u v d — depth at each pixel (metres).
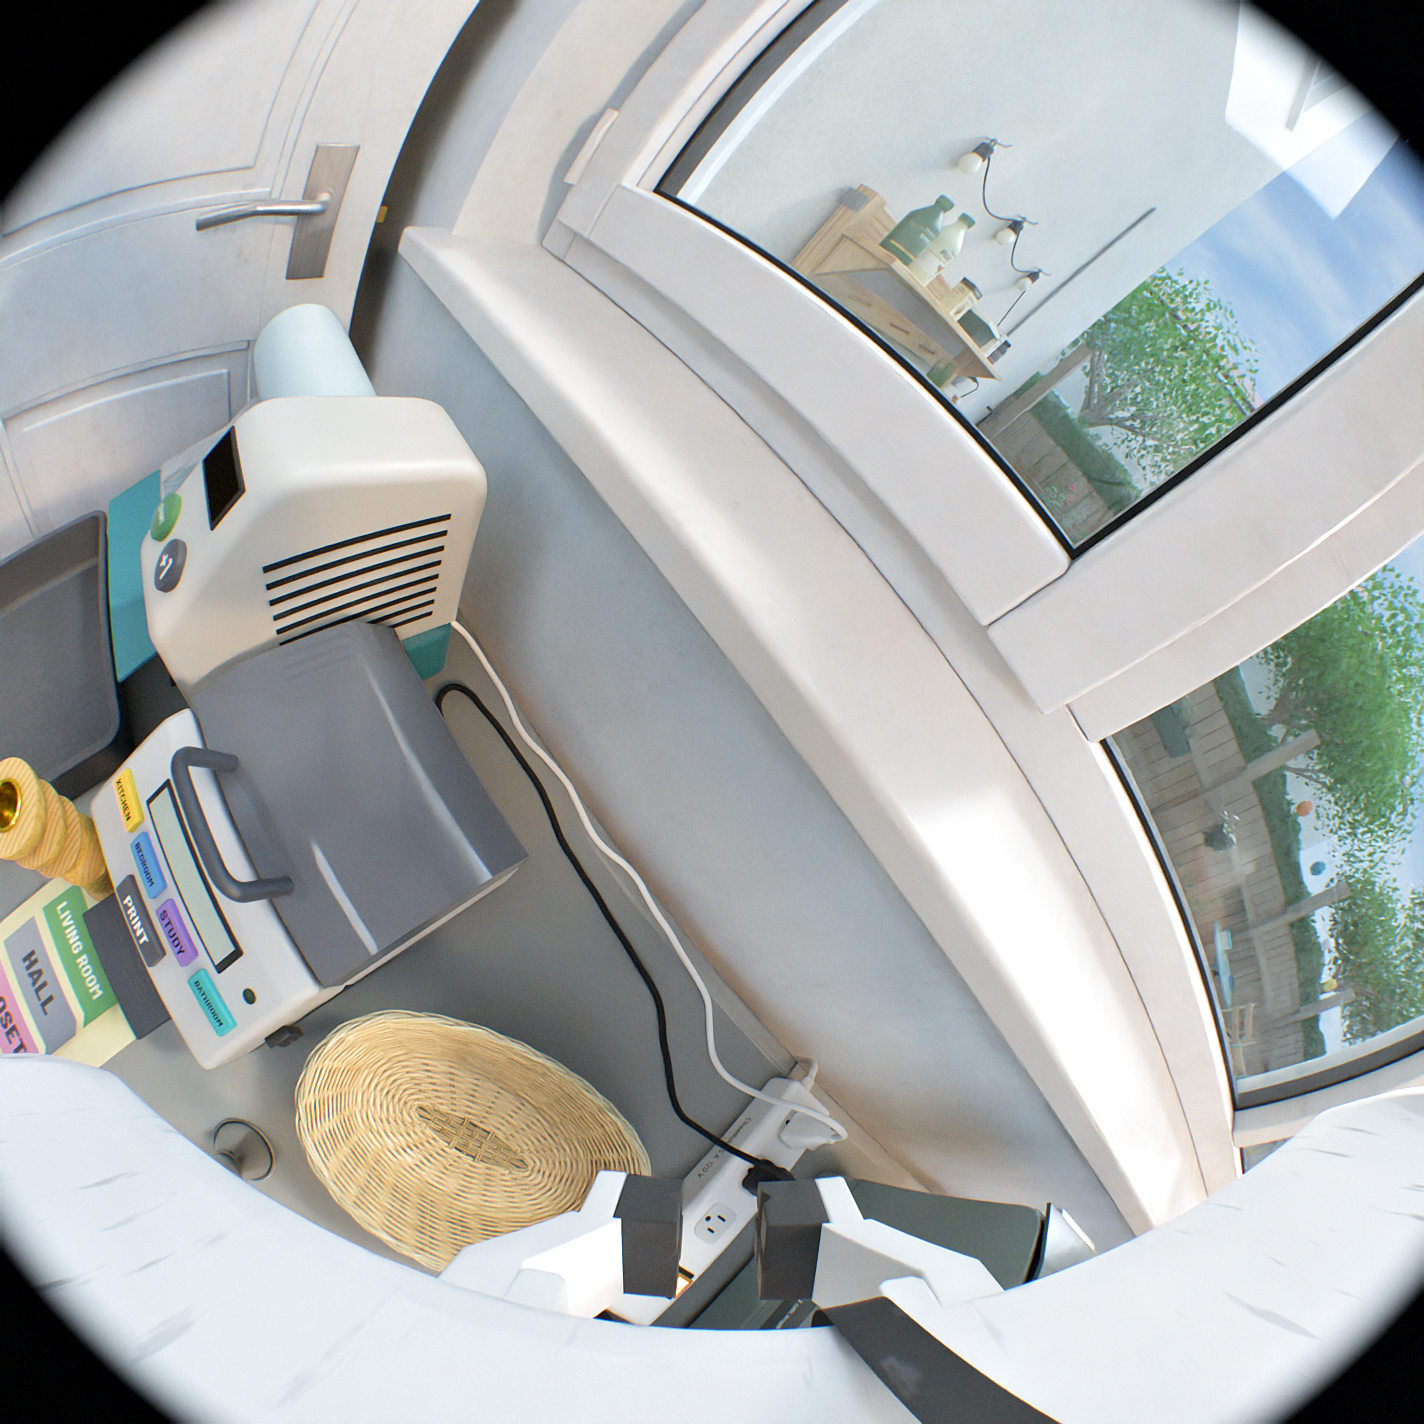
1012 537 0.226
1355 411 0.075
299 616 0.196
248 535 0.136
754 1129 0.304
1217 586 0.166
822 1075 0.434
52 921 0.107
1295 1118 0.180
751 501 0.259
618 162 0.224
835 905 0.314
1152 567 0.185
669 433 0.250
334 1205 0.154
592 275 0.314
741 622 0.215
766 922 0.369
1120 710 0.240
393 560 0.219
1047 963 0.225
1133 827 0.259
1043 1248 0.147
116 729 0.163
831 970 0.346
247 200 0.129
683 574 0.224
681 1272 0.211
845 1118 0.376
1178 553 0.174
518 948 0.317
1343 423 0.084
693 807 0.361
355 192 0.199
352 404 0.169
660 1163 0.284
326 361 0.198
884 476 0.253
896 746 0.227
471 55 0.133
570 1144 0.260
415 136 0.218
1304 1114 0.173
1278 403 0.119
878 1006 0.332
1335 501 0.104
